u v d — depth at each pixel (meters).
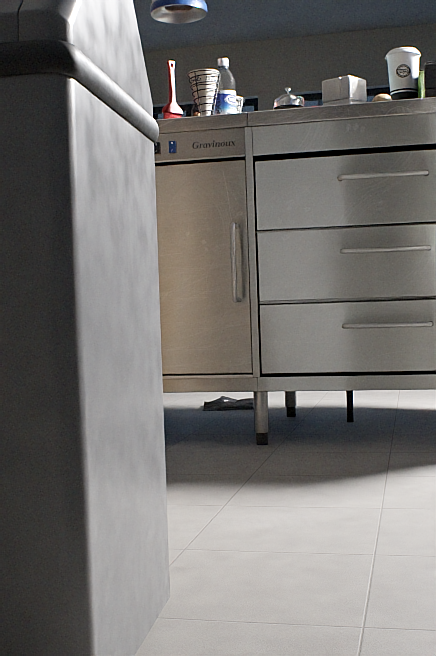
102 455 0.830
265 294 2.314
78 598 0.772
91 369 0.803
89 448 0.789
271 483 1.868
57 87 0.759
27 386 0.767
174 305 2.397
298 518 1.556
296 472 1.979
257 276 2.329
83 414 0.778
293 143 2.284
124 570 0.895
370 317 2.255
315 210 2.277
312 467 2.031
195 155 2.343
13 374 0.768
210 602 1.130
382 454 2.168
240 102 2.809
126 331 0.934
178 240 2.388
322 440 2.420
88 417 0.789
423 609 1.075
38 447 0.767
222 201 2.357
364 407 3.127
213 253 2.368
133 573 0.931
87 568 0.779
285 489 1.802
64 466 0.766
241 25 8.125
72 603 0.770
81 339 0.778
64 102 0.764
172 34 8.327
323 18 7.994
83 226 0.792
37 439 0.767
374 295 2.251
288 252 2.297
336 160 2.261
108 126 0.886
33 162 0.760
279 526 1.505
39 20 0.755
